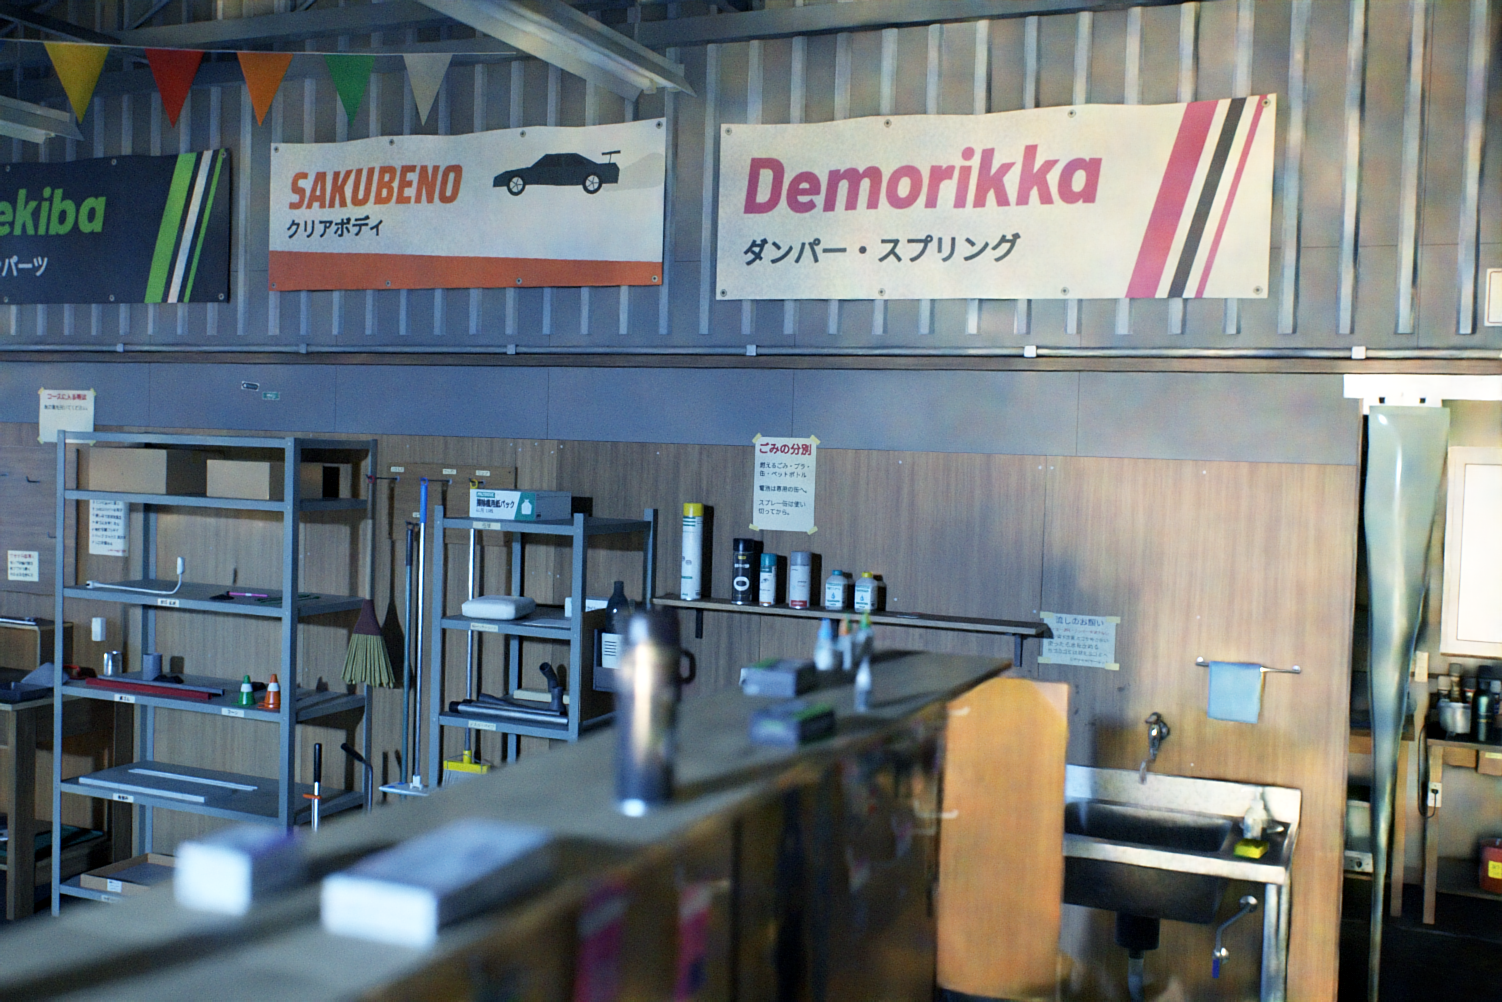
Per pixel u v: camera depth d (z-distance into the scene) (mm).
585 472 5087
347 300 5471
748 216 4785
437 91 4928
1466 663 6365
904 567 4640
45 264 6007
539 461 5159
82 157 5978
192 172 5709
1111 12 4347
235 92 5657
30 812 5503
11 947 1095
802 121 4734
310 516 5563
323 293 5514
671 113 4909
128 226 5839
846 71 4665
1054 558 4452
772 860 2041
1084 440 4408
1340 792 4148
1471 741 5861
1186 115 4237
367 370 5442
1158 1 4245
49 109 5208
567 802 1577
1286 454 4183
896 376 4635
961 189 4491
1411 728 6105
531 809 1543
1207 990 4305
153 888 1244
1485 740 5866
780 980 1992
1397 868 6004
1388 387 4069
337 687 5532
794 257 4714
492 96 5200
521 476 5190
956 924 2799
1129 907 3918
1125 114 4307
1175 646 4317
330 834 1425
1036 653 4481
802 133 4706
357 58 4730
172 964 1071
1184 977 4330
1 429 6196
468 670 5195
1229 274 4200
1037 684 2727
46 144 6047
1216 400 4255
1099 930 4425
